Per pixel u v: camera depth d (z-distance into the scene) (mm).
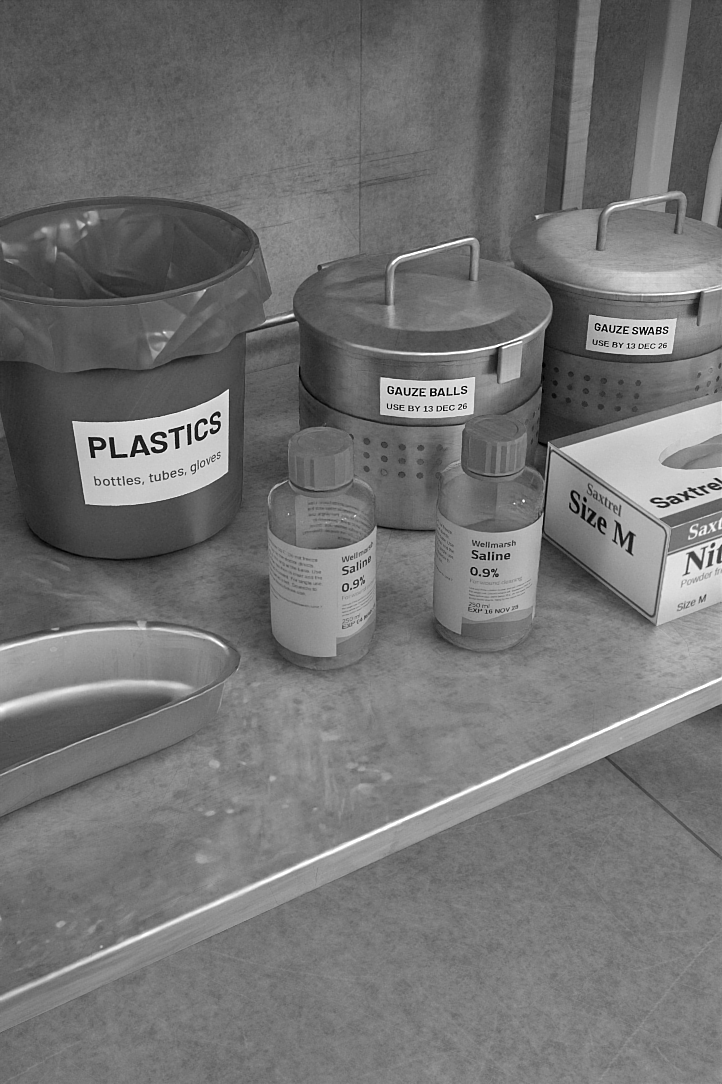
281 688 771
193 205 902
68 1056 871
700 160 1387
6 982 599
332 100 1130
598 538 850
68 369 778
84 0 985
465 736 737
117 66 1020
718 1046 879
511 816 1054
